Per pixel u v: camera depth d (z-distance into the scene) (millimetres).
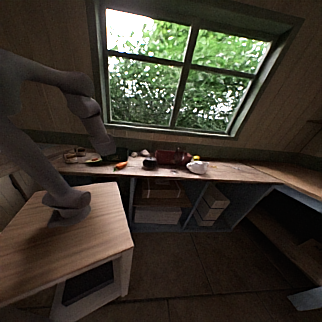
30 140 198
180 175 663
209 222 1036
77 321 532
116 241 313
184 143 1042
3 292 207
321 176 909
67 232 323
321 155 1033
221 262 826
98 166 668
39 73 192
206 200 981
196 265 793
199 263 807
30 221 343
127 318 554
